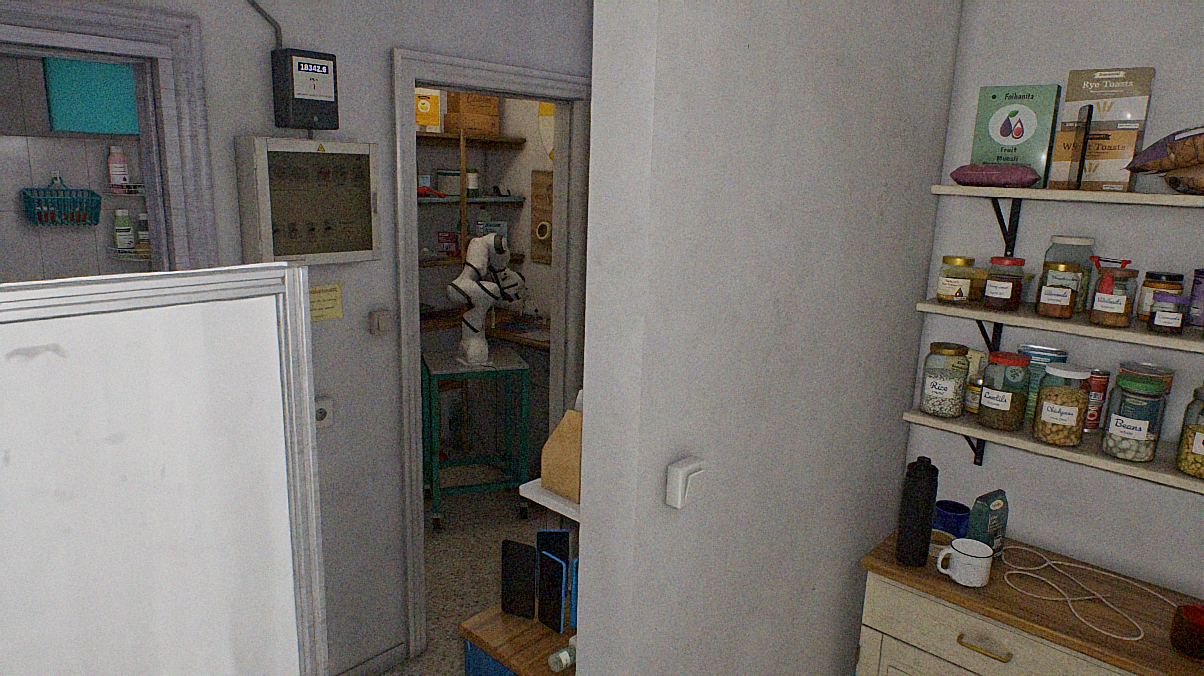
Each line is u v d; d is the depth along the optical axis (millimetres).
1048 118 1663
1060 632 1531
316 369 2270
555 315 3141
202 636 630
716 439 1326
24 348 509
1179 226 1613
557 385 3192
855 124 1517
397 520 2586
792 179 1368
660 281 1129
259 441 651
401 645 2679
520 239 4561
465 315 3653
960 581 1696
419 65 2332
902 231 1794
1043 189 1556
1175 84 1584
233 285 581
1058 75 1723
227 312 607
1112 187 1580
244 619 660
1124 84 1548
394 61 2265
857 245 1621
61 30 1667
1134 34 1619
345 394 2356
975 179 1653
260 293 593
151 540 595
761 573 1547
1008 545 1890
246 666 668
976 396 1806
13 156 3023
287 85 1973
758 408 1419
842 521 1825
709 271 1221
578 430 1304
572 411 1308
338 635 2488
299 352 631
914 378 2031
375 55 2238
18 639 537
